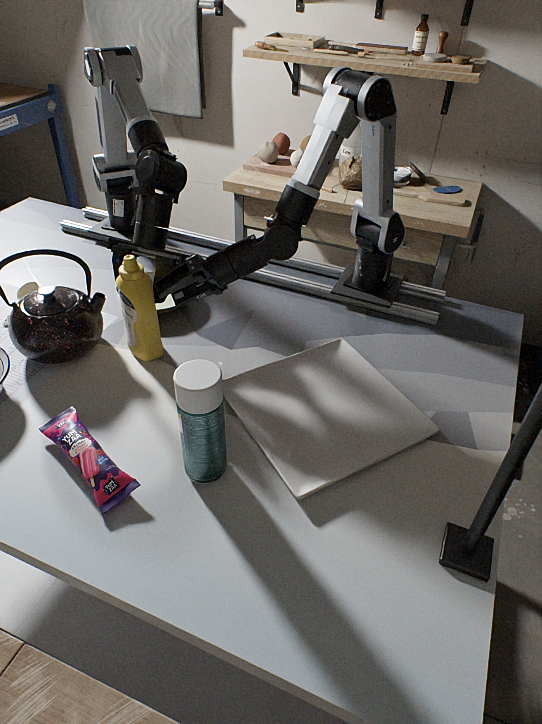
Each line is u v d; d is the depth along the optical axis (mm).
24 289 1086
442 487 753
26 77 2491
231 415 850
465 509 726
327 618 608
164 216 897
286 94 2073
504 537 1679
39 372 916
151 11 1994
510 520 1727
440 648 587
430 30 1768
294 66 1994
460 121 1895
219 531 689
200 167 2417
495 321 1072
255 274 1160
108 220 1306
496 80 1781
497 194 1995
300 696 569
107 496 706
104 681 1133
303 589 633
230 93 2157
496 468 782
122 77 919
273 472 765
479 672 569
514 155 1894
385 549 676
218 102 2200
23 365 929
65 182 2640
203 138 2324
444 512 721
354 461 770
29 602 1256
